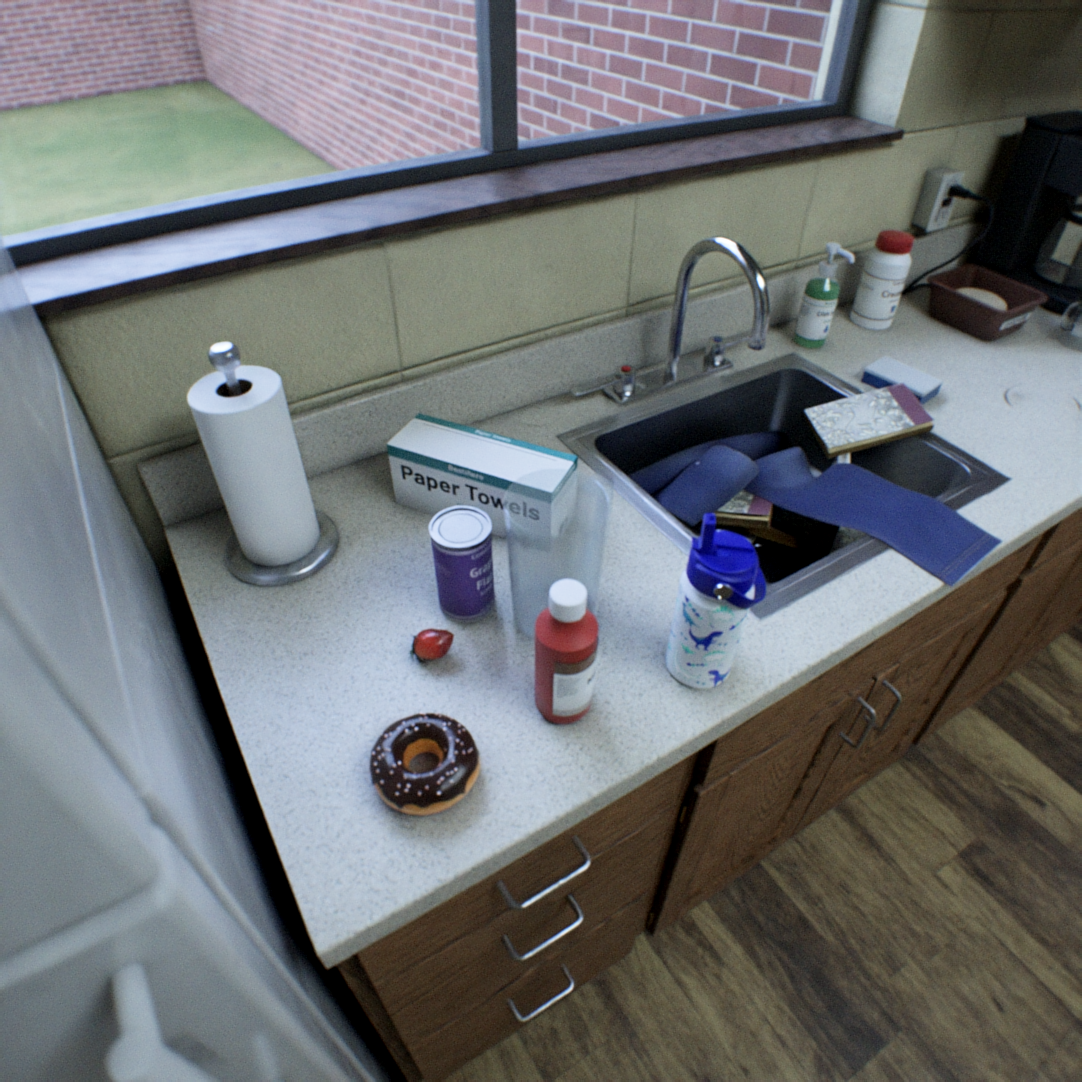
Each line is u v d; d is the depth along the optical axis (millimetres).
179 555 934
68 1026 368
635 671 799
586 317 1176
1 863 277
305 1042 557
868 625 847
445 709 763
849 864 1541
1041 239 1525
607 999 1353
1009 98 1416
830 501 1047
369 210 923
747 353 1329
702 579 684
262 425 777
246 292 869
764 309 1008
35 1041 360
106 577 536
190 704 740
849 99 1339
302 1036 549
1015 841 1570
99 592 482
